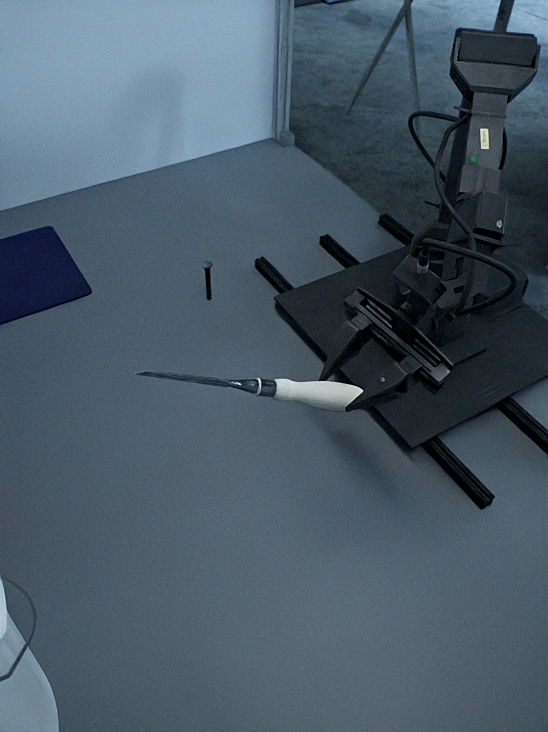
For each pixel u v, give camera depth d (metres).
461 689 0.688
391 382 0.674
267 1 1.324
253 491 0.856
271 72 1.438
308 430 0.930
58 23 1.140
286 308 1.078
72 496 0.844
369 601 0.754
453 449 0.912
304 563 0.785
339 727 0.660
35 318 1.084
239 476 0.872
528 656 0.714
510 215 2.628
